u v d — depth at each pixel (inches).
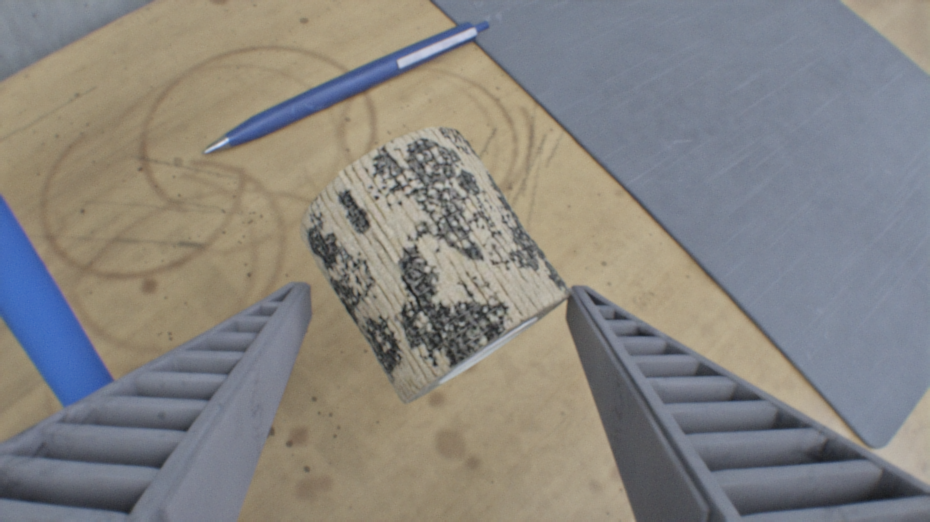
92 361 4.62
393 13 12.04
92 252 8.87
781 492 3.08
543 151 10.69
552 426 8.36
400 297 5.41
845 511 2.75
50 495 2.93
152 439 3.27
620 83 11.56
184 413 3.64
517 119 10.98
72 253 8.82
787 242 10.17
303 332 5.85
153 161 9.78
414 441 8.08
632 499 3.98
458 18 11.98
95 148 9.79
